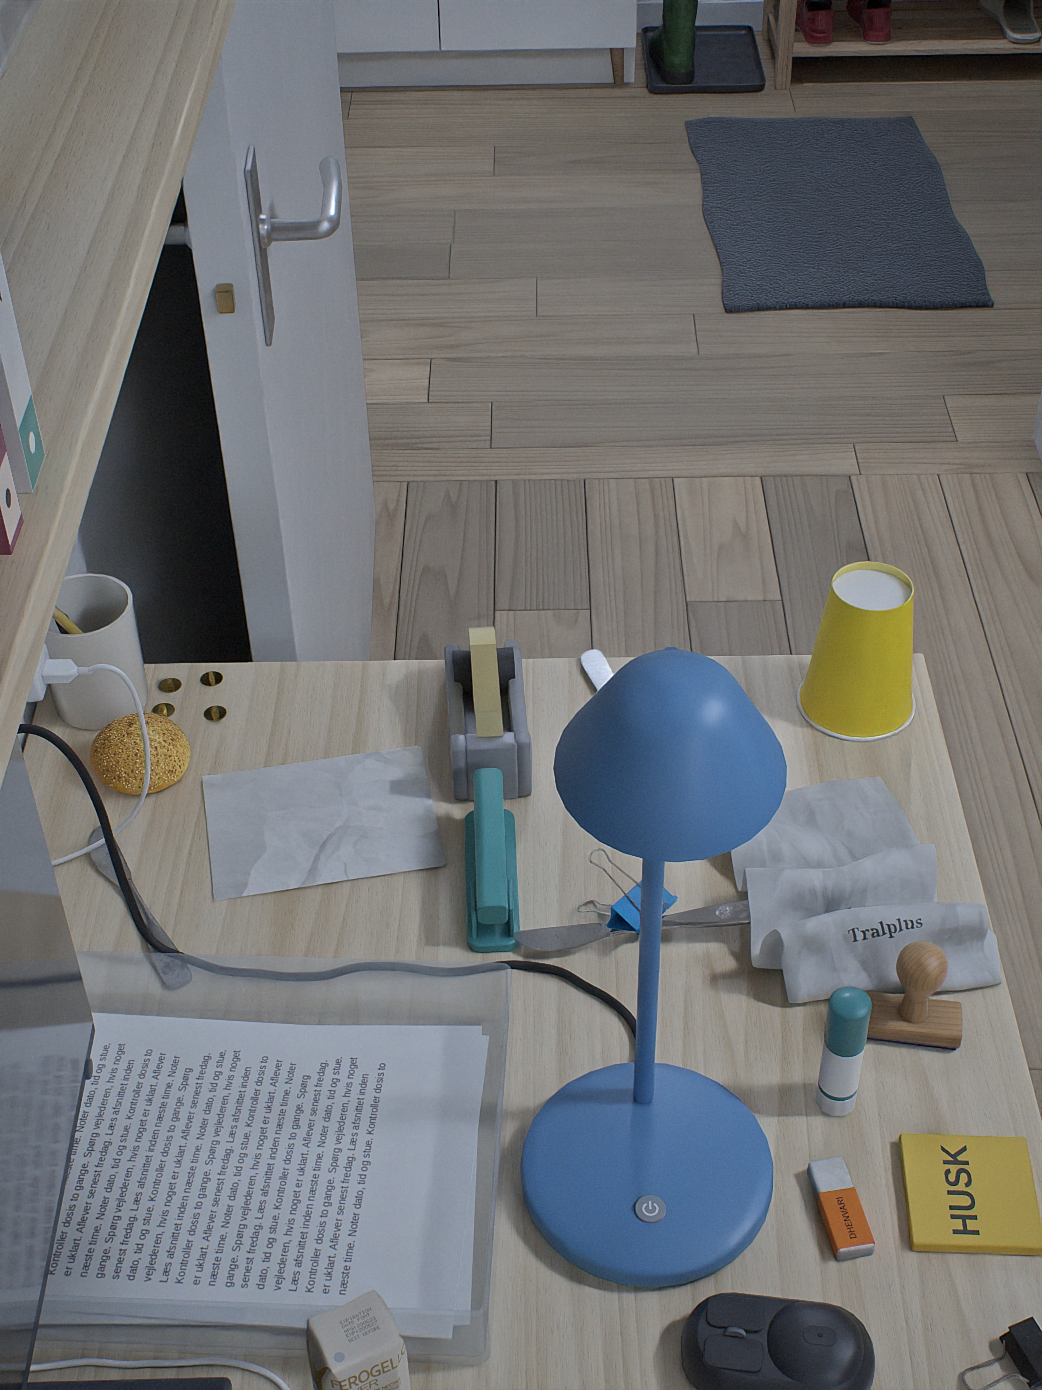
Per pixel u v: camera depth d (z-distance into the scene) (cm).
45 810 135.6
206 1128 113.5
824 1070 112.3
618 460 298.9
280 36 167.9
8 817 88.3
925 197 363.5
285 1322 103.6
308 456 180.2
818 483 293.2
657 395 313.2
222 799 136.0
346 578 223.2
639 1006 107.1
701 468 296.8
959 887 128.5
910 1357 102.4
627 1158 109.9
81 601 142.4
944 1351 102.6
